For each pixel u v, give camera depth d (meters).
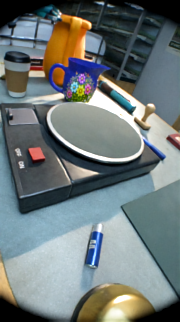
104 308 0.098
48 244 0.158
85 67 0.338
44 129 0.240
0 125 0.272
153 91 1.898
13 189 0.191
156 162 0.281
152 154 0.289
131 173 0.251
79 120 0.272
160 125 0.544
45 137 0.226
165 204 0.251
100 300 0.107
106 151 0.228
